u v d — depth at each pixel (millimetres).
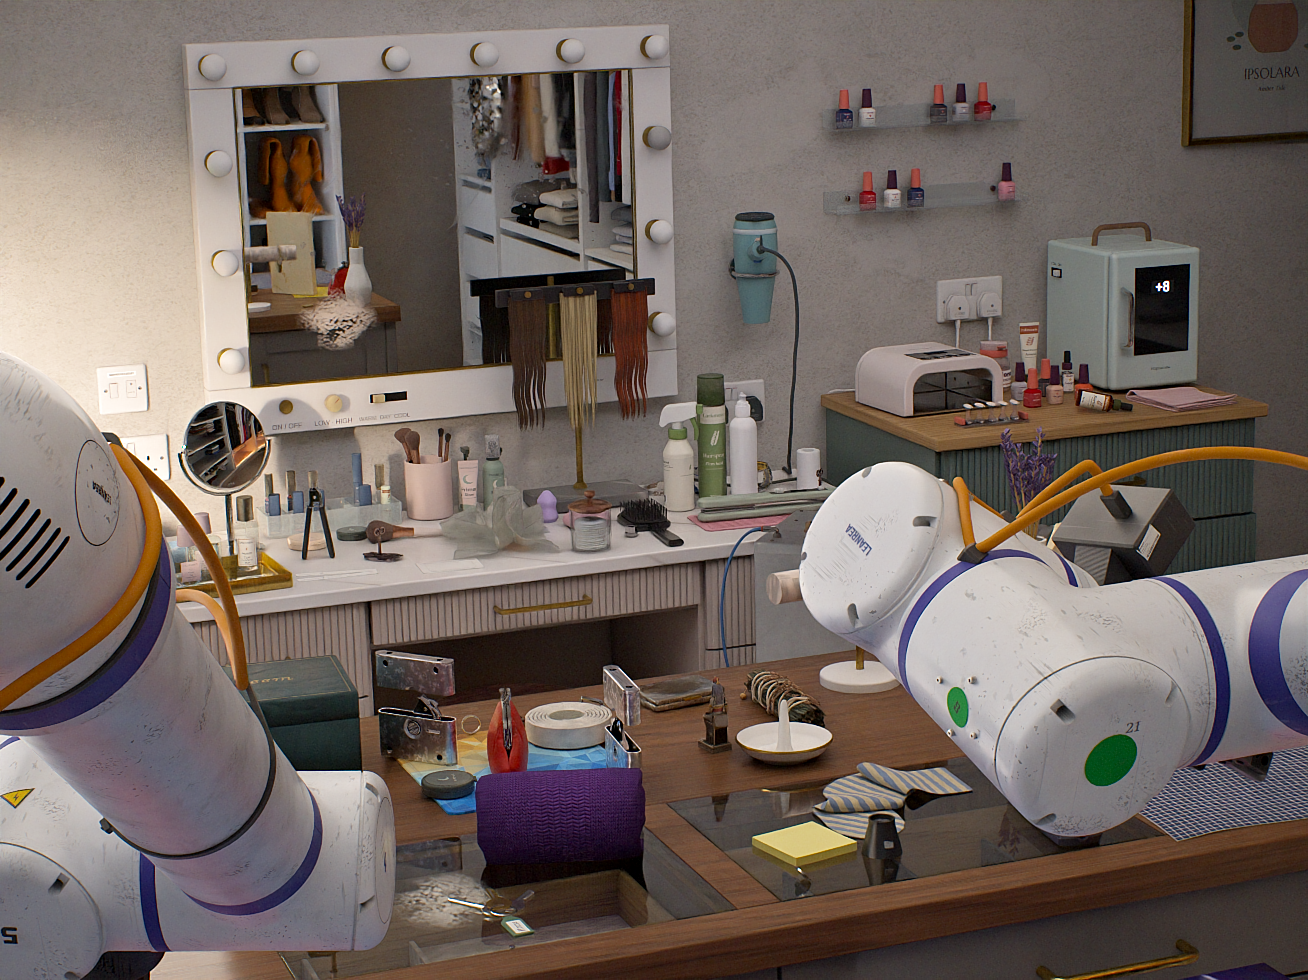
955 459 4564
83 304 4447
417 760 2848
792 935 2369
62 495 864
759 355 4940
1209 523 4787
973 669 1260
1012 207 5077
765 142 4855
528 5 4632
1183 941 2547
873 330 5019
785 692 2952
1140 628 1265
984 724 1247
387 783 2788
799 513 4293
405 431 4623
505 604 4277
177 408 4545
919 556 1316
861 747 2867
